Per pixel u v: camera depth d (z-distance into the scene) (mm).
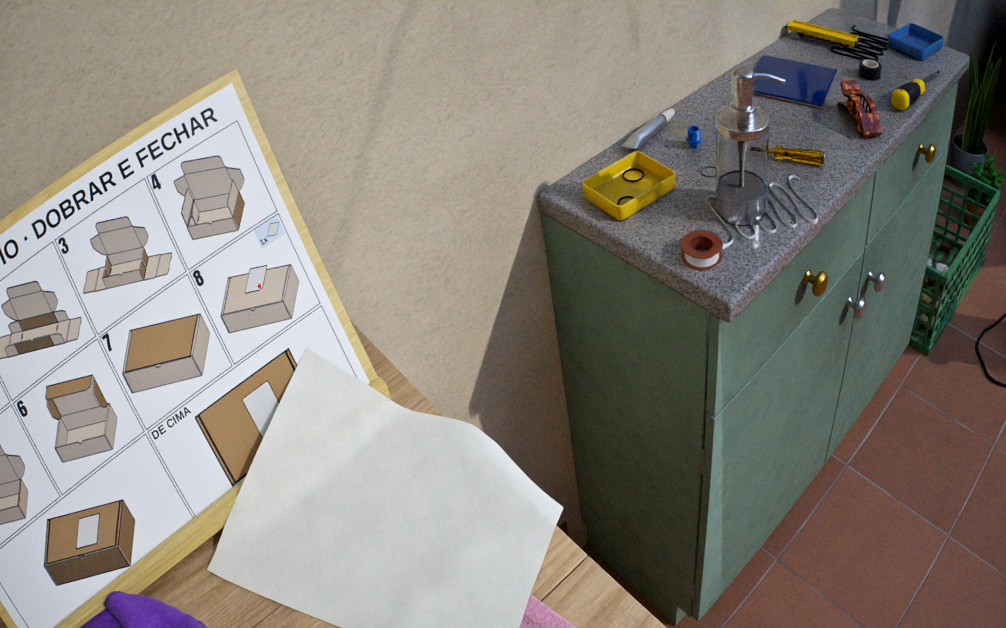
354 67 748
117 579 544
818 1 1358
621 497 1266
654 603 1388
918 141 1146
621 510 1292
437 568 550
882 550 1375
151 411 572
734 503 1123
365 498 615
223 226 604
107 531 548
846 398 1377
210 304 600
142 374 567
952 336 1752
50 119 540
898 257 1293
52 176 561
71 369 533
